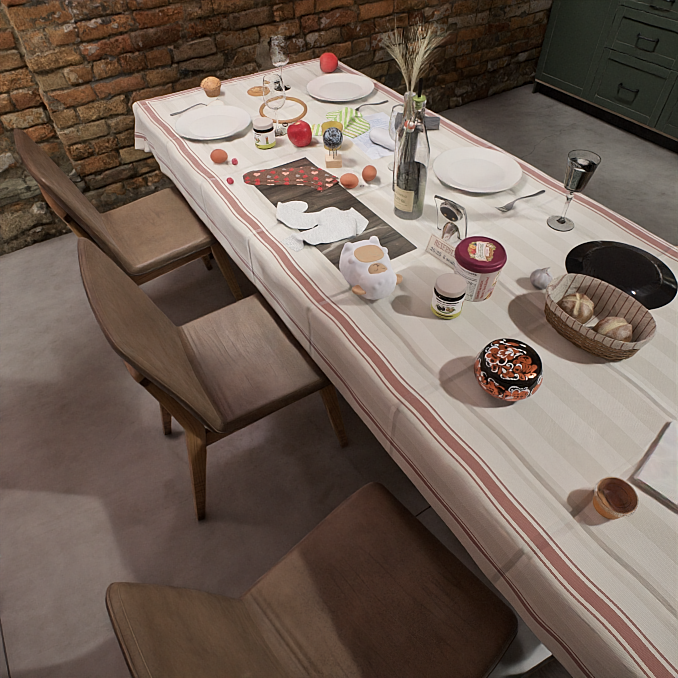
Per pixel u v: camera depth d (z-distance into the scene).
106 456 1.726
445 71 3.384
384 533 1.073
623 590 0.724
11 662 1.308
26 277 2.384
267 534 1.535
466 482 0.843
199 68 2.498
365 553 1.050
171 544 1.518
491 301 1.142
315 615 0.979
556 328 1.066
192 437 1.286
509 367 0.911
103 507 1.600
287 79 2.058
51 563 1.483
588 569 0.745
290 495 1.620
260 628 0.958
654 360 1.017
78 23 2.108
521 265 1.227
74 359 2.028
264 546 1.511
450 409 0.943
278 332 1.486
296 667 0.922
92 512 1.589
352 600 0.995
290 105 1.883
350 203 1.418
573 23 3.250
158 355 1.138
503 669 1.285
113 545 1.518
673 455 0.856
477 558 0.915
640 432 0.903
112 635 1.351
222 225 1.487
